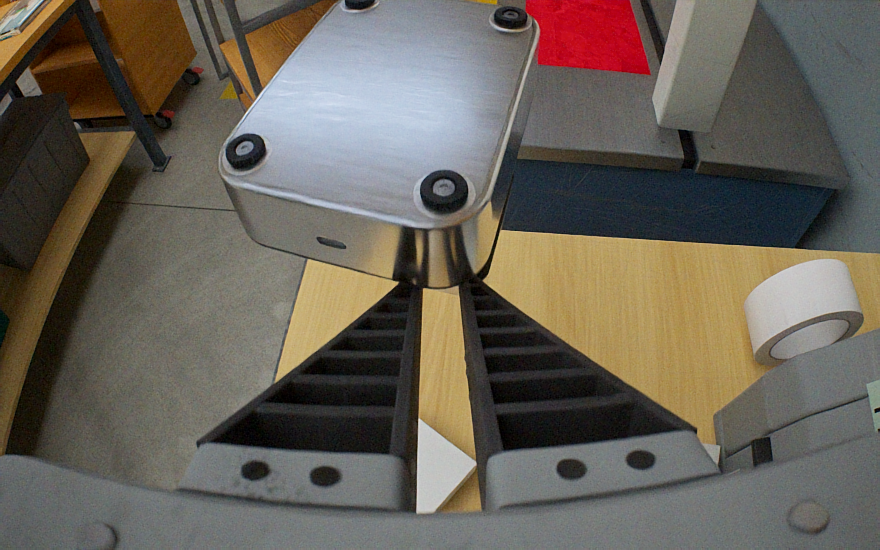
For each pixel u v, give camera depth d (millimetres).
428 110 155
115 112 1834
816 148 713
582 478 69
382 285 474
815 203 747
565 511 54
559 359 115
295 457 73
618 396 92
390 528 52
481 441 86
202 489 62
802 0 881
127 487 51
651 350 428
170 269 1542
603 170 752
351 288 472
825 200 737
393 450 76
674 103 695
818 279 343
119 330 1400
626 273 475
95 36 1296
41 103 1342
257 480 66
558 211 838
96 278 1517
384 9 191
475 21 185
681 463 69
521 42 177
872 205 678
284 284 1510
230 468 68
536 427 90
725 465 340
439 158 143
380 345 125
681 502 53
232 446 74
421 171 141
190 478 64
